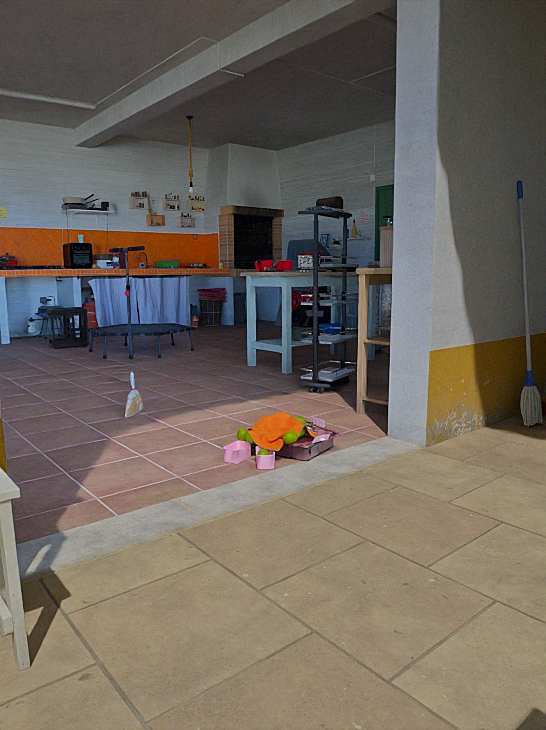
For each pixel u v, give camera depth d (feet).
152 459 8.312
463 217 8.719
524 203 9.939
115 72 18.262
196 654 4.005
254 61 15.499
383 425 10.101
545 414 10.483
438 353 8.731
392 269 8.975
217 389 13.324
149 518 6.295
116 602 4.654
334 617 4.448
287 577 5.076
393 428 9.325
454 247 8.657
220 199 29.153
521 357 10.580
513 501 6.670
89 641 4.138
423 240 8.443
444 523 6.115
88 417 10.761
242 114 23.524
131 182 27.546
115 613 4.498
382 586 4.891
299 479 7.486
